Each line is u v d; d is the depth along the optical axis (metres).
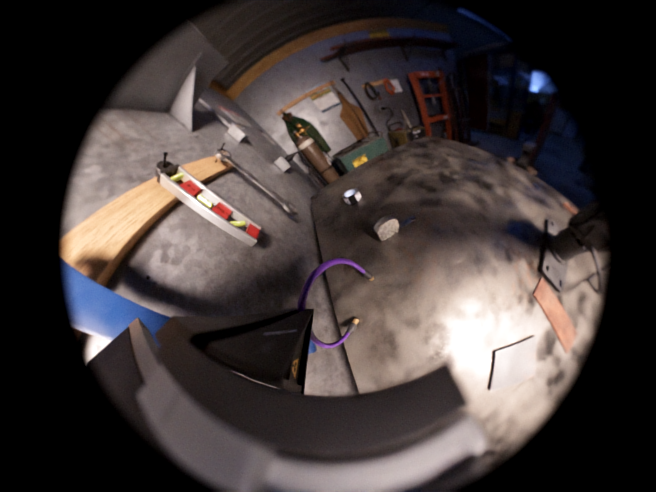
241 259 0.173
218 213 0.112
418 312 0.146
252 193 0.279
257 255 0.214
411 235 0.216
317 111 0.809
